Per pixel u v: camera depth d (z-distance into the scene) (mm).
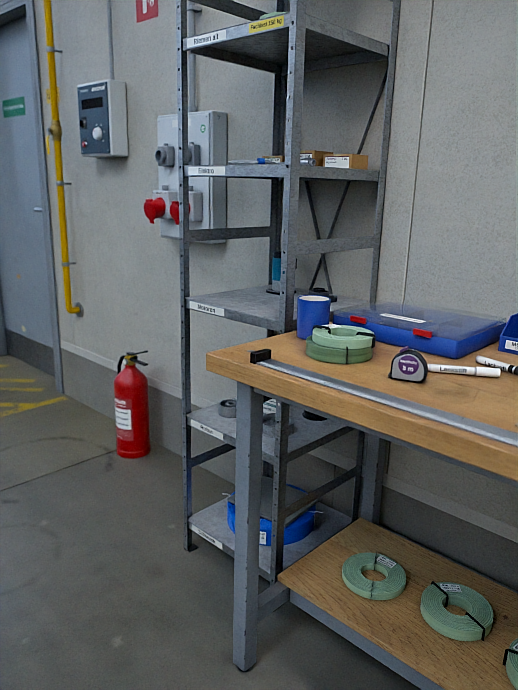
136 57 2283
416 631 1336
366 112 1611
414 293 1611
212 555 1895
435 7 1423
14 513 2104
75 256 2926
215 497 2249
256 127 1908
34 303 3568
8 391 3321
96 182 2658
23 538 1958
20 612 1622
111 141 2364
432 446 859
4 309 3922
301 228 1853
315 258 1836
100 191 2648
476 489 1589
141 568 1821
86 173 2705
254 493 1300
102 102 2344
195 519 1888
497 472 794
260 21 1290
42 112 2883
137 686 1393
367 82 1592
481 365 1165
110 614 1623
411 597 1448
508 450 781
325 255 1805
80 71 2581
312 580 1501
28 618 1600
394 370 1054
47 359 3584
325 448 1958
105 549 1911
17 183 3424
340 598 1437
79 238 2864
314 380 1036
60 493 2247
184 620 1608
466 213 1464
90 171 2677
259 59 1691
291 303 1410
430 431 857
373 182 1637
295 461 2073
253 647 1432
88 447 2645
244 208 2017
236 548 1352
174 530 2026
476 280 1479
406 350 1058
